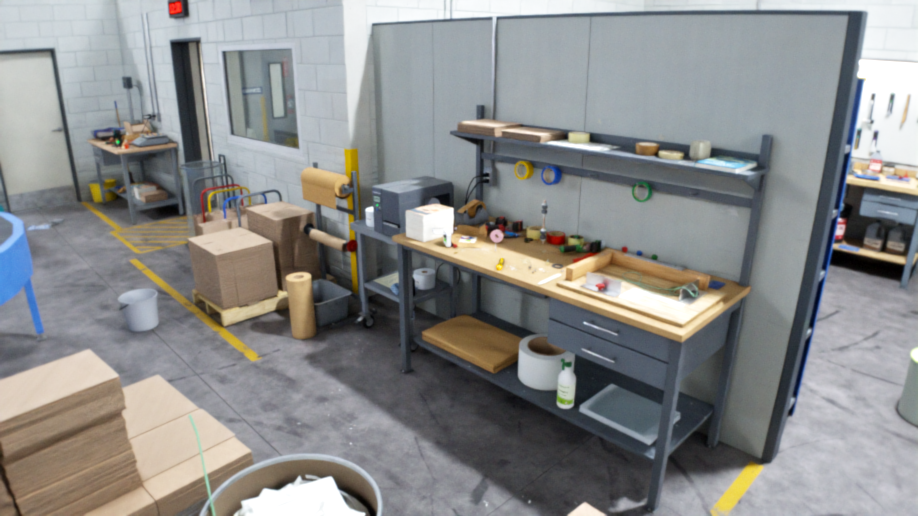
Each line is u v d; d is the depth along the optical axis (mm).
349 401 3426
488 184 3745
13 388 1847
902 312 4538
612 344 2547
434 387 3576
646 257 3117
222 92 5768
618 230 3202
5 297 3234
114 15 7711
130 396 2645
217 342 4098
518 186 3639
